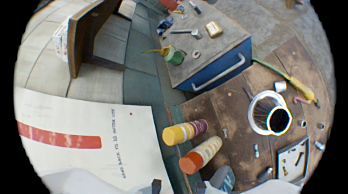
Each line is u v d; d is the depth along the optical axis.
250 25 0.895
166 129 0.255
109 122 0.206
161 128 0.365
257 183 0.145
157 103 0.417
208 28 0.356
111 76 0.310
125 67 0.381
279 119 0.177
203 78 0.489
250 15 0.867
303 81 0.111
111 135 0.193
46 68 0.100
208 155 0.217
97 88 0.251
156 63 0.562
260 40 0.812
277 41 0.624
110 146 0.176
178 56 0.434
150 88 0.430
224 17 0.321
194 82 0.506
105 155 0.153
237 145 0.269
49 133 0.062
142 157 0.218
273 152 0.158
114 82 0.311
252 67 0.275
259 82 0.252
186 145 0.390
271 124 0.197
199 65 0.397
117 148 0.186
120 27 0.465
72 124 0.126
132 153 0.206
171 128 0.252
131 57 0.430
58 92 0.133
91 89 0.232
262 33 0.776
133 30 0.551
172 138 0.235
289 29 0.426
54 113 0.093
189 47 0.451
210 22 0.350
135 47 0.486
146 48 0.560
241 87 0.301
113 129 0.205
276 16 0.535
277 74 0.200
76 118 0.141
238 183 0.202
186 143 0.397
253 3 0.774
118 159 0.171
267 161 0.162
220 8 1.256
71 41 0.100
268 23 0.674
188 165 0.184
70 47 0.108
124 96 0.316
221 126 0.333
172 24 0.589
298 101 0.126
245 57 0.386
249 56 0.384
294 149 0.089
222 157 0.296
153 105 0.396
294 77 0.144
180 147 0.361
